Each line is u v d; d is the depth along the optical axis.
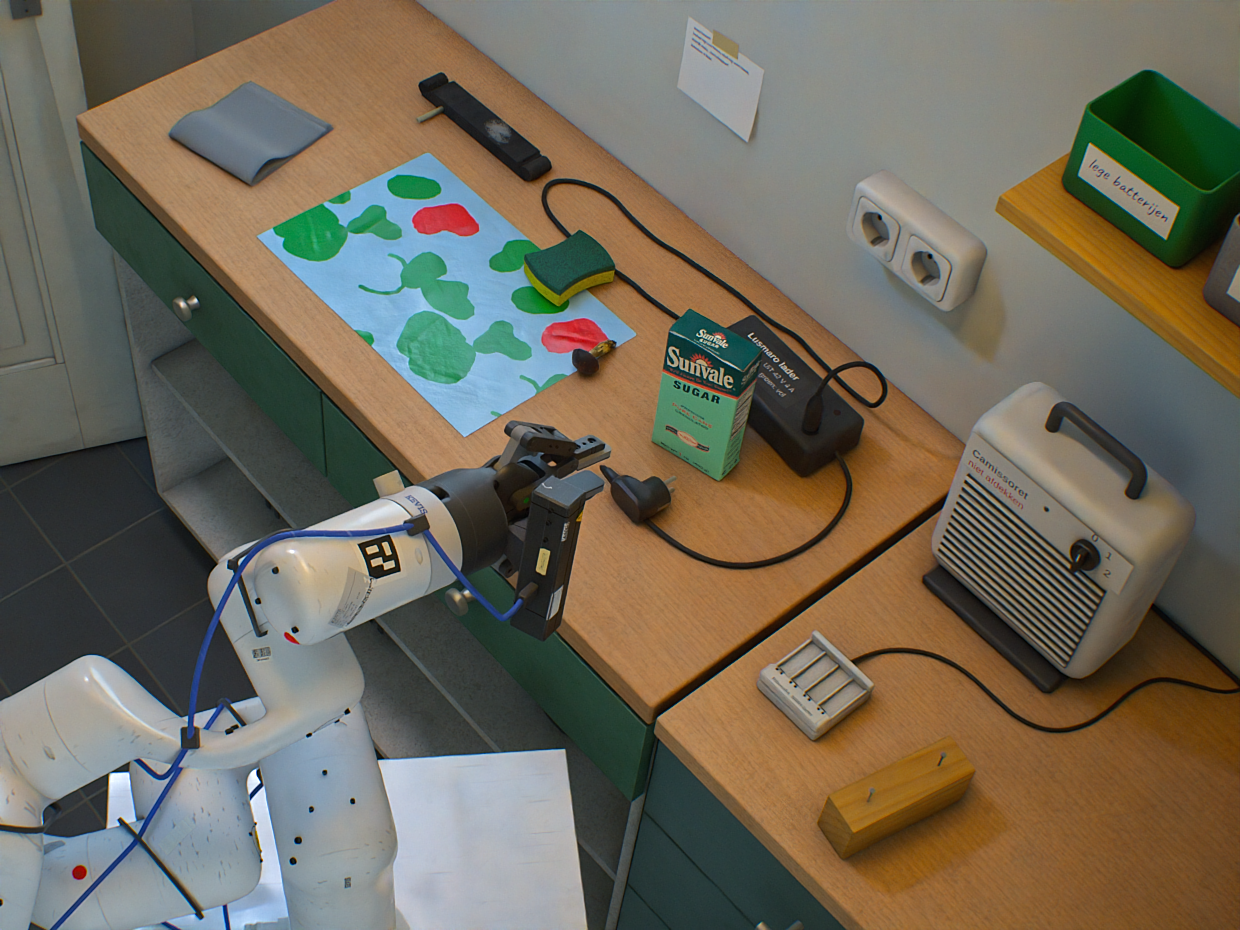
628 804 2.113
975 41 1.574
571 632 1.712
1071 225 1.366
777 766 1.609
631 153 2.123
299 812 1.334
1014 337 1.730
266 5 2.729
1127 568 1.501
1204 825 1.574
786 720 1.642
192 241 2.041
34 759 1.217
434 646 2.252
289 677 1.195
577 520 1.205
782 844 1.558
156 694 2.672
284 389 2.030
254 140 2.130
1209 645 1.701
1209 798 1.593
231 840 1.336
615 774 1.797
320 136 2.155
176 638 2.740
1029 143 1.583
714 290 2.007
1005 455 1.572
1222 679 1.682
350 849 1.320
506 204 2.088
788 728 1.636
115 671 1.250
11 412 2.847
